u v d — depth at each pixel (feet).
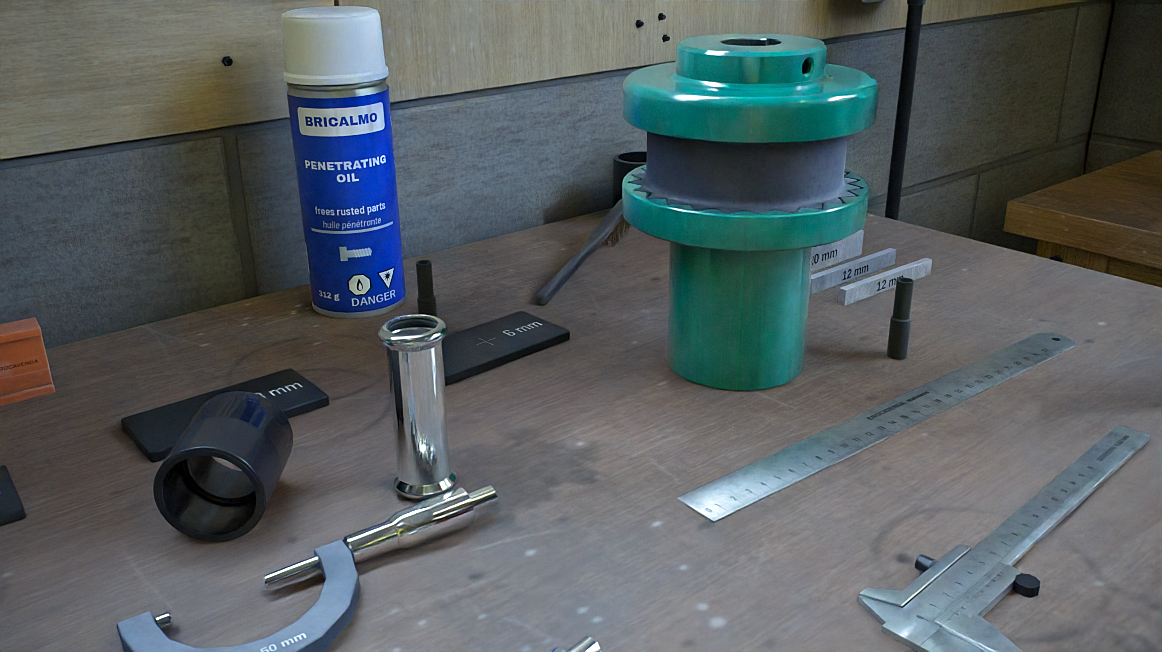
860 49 3.674
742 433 1.769
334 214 2.191
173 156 2.245
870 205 4.017
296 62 2.090
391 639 1.289
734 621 1.312
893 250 2.543
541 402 1.890
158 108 2.194
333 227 2.203
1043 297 2.339
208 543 1.489
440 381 1.537
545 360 2.061
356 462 1.698
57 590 1.392
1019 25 4.309
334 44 2.061
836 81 1.755
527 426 1.804
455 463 1.688
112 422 1.842
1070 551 1.440
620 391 1.927
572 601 1.354
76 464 1.705
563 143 2.928
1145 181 4.240
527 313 2.244
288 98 2.154
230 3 2.226
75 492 1.624
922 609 1.312
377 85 2.153
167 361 2.084
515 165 2.842
